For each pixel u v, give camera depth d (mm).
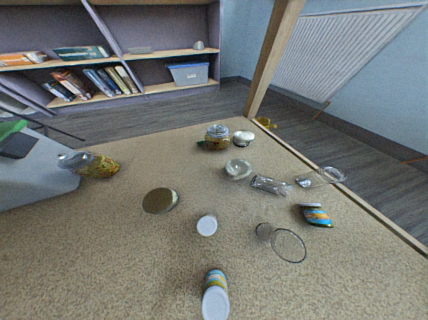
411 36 550
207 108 1285
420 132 633
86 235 339
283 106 1264
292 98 1193
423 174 663
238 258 295
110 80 1180
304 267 281
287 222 346
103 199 410
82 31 992
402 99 640
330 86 855
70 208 393
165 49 1260
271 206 378
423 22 515
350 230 328
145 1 866
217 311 197
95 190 435
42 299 259
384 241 309
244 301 249
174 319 236
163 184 443
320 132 945
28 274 287
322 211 316
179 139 621
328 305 242
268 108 1244
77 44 1046
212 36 1207
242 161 418
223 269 283
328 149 816
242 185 431
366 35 634
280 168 476
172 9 1035
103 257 305
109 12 950
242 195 405
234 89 1650
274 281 267
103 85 1169
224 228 340
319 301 246
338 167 712
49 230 350
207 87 1553
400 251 295
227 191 417
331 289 257
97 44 1082
